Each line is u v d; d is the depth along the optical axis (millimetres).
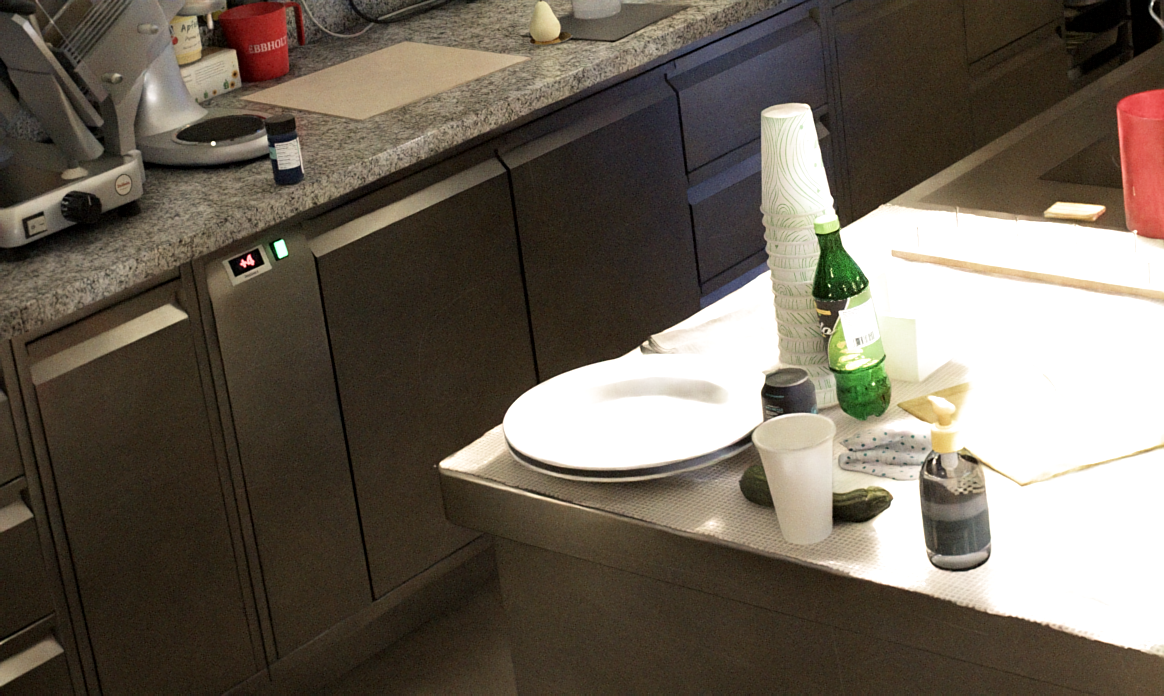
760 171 4602
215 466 3536
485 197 3973
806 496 2182
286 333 3632
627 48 4184
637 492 2365
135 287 3392
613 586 2414
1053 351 2588
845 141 4834
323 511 3726
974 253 2893
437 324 3903
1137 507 2190
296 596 3692
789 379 2345
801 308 2476
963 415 2439
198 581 3525
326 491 3728
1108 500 2212
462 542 3996
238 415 3566
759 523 2262
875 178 4935
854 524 2233
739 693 2338
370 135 3823
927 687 2170
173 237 3406
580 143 4160
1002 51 5316
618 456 2409
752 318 2779
